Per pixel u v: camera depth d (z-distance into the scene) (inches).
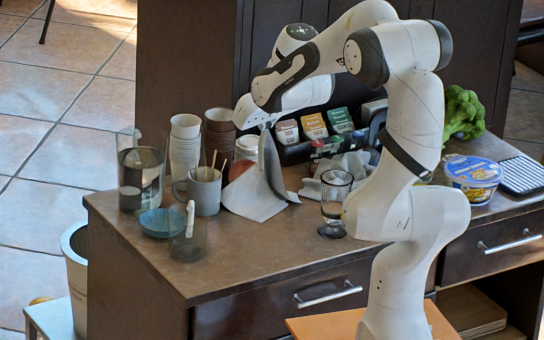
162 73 168.60
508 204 153.11
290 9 155.48
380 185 124.32
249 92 157.41
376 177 124.81
